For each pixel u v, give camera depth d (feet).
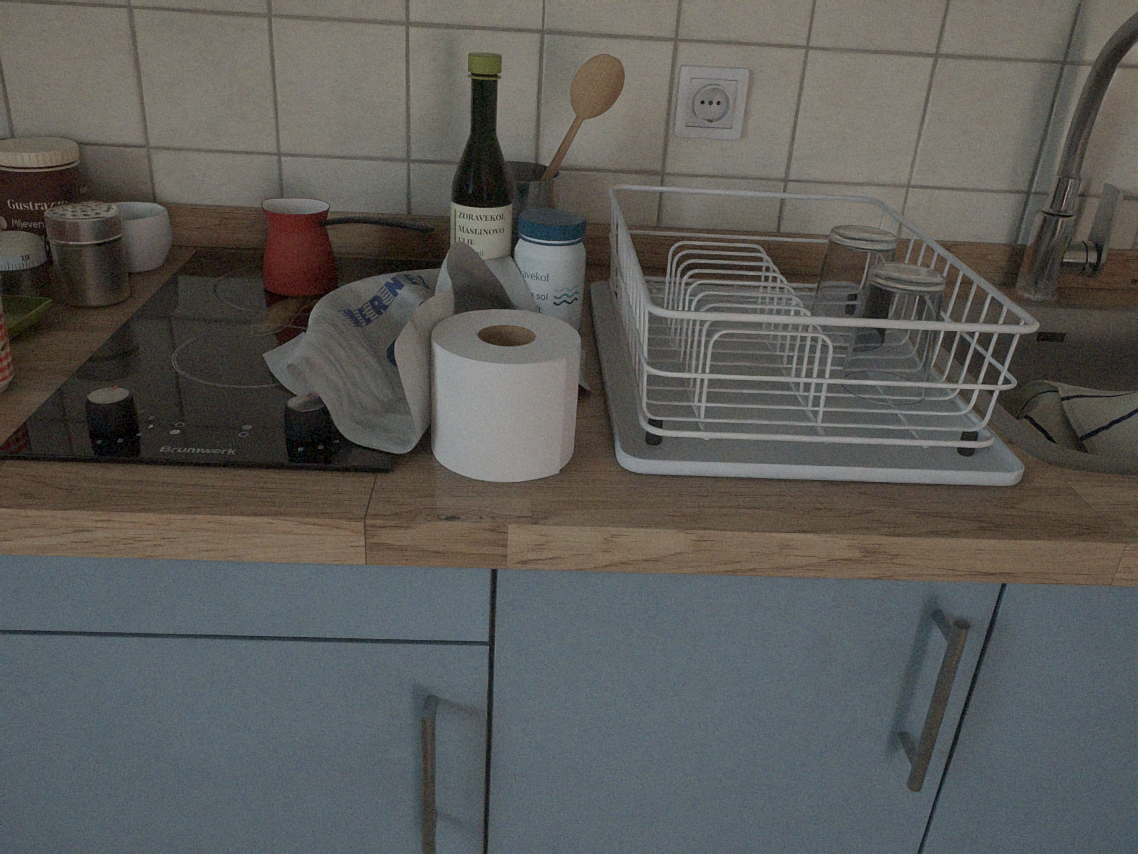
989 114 3.882
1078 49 3.784
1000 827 2.955
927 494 2.503
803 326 3.521
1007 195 4.031
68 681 2.588
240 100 3.764
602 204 3.990
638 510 2.351
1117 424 3.310
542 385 2.337
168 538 2.249
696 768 2.804
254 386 2.790
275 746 2.714
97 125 3.787
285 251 3.397
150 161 3.862
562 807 2.856
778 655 2.630
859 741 2.779
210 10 3.627
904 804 2.897
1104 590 2.570
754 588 2.529
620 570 2.331
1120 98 3.872
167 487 2.320
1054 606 2.588
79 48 3.662
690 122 3.825
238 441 2.499
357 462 2.439
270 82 3.739
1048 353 3.941
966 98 3.852
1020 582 2.386
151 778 2.751
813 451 2.657
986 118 3.889
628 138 3.877
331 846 2.895
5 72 3.691
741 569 2.341
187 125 3.799
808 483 2.518
